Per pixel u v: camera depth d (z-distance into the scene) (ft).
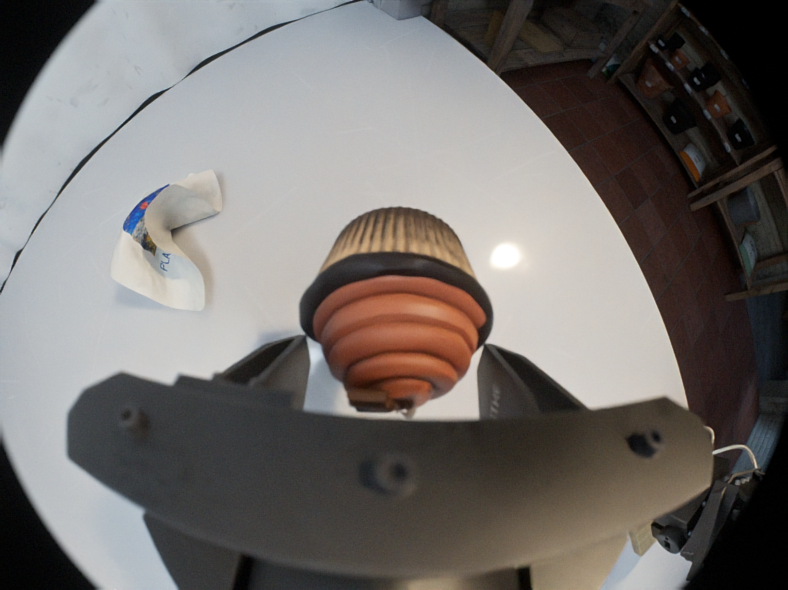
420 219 0.325
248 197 0.730
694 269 3.602
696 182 3.431
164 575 0.525
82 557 0.451
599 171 3.701
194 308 0.668
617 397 0.695
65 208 0.702
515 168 0.777
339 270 0.265
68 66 0.346
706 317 3.489
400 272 0.257
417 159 0.764
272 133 0.762
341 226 0.728
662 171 3.860
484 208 0.752
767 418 2.785
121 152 0.743
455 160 0.769
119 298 0.672
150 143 0.749
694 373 3.321
